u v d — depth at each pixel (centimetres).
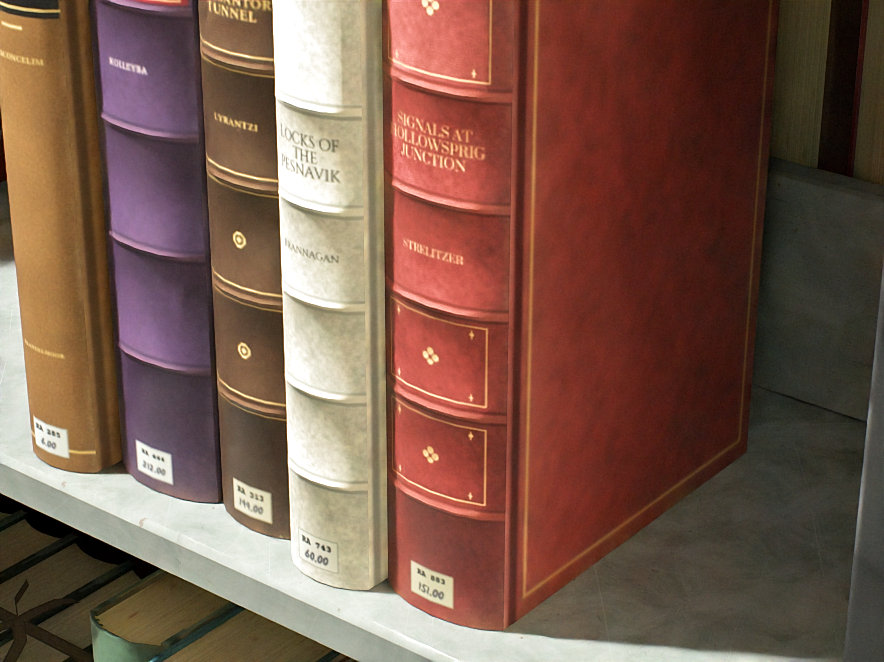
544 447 80.5
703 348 88.5
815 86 96.9
